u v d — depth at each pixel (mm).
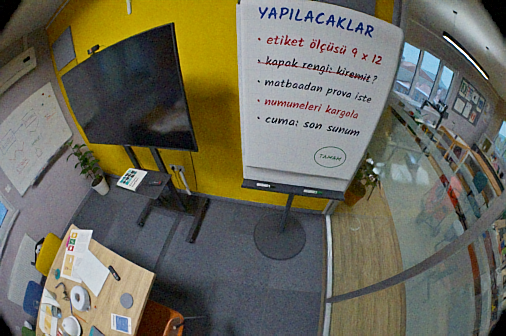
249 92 698
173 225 1759
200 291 1299
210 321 1109
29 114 748
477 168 1386
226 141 1394
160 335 687
